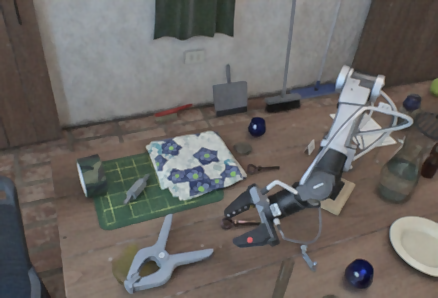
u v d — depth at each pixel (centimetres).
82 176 105.5
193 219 109.8
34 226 196.9
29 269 103.4
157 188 117.3
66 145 243.8
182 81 267.3
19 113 225.5
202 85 275.6
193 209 112.5
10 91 215.7
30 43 204.6
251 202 84.2
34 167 227.5
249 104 293.5
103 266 96.8
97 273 95.3
